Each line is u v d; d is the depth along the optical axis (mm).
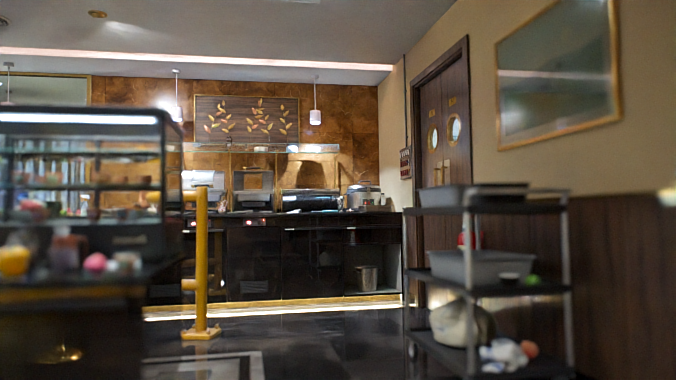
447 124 3729
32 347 1492
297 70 4950
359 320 3780
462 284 2247
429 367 2586
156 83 5115
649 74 1809
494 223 2928
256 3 3453
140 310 1558
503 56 2815
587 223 2125
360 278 4717
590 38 2101
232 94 5261
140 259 1943
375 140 5543
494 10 2939
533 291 2031
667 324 1722
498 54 2873
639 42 1854
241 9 3548
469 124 3242
